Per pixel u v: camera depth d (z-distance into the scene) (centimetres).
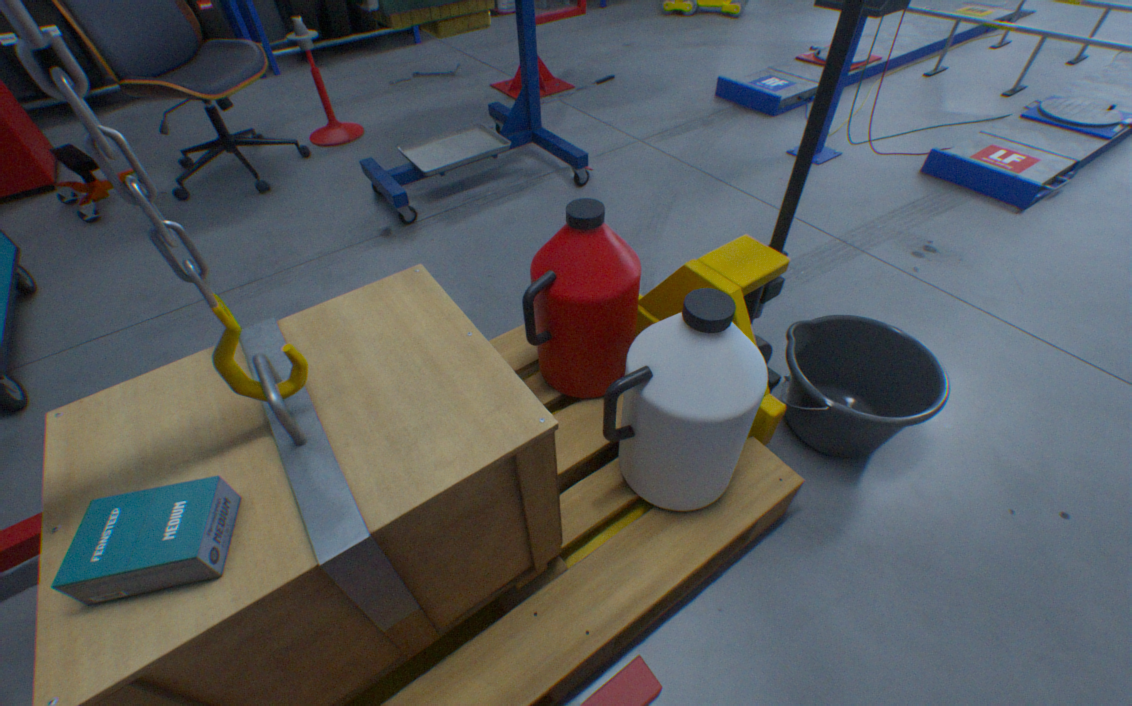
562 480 127.1
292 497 63.8
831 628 103.4
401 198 206.2
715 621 105.3
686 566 99.2
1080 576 108.2
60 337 176.8
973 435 133.4
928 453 130.3
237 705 67.4
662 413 85.8
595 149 260.9
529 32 213.9
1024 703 93.4
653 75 333.1
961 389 144.0
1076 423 134.6
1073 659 97.9
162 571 53.9
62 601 56.1
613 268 105.8
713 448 89.4
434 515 67.9
